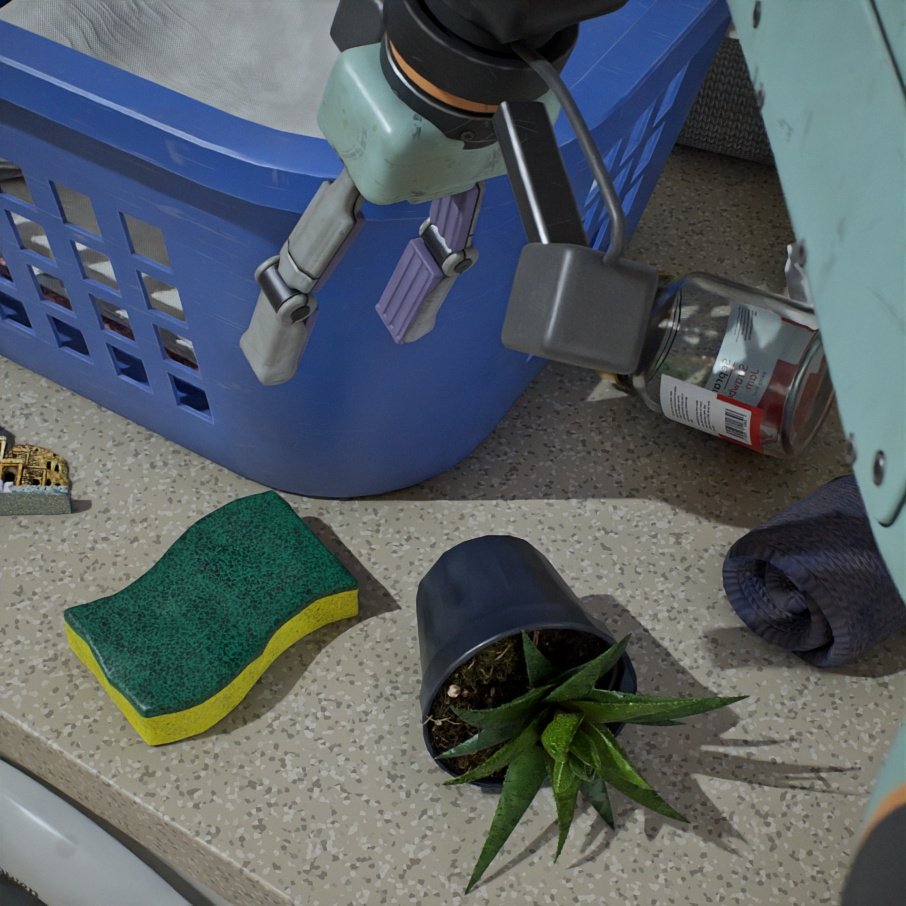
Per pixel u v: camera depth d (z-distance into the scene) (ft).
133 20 2.671
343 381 1.954
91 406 2.357
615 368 1.033
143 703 1.895
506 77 1.115
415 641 2.088
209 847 1.864
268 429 2.099
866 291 0.572
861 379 0.572
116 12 2.647
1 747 2.063
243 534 2.091
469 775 1.714
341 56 1.190
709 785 1.958
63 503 2.189
